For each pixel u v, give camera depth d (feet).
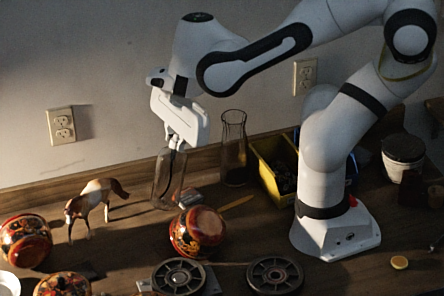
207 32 6.777
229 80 6.541
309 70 8.285
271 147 8.490
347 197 7.521
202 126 6.948
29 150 7.883
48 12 7.209
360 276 7.426
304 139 6.870
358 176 8.387
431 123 9.161
